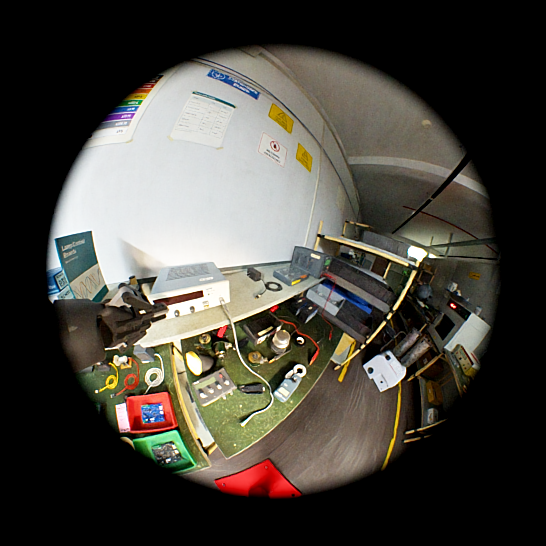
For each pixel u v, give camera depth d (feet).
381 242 1.823
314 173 2.044
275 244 2.176
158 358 0.715
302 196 2.122
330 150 2.019
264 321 1.852
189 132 0.402
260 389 0.862
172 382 0.554
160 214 0.716
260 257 2.044
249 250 1.813
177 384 0.638
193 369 0.766
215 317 0.793
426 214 2.416
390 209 5.434
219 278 0.918
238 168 1.067
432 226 2.838
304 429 0.890
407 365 1.290
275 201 1.734
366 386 1.748
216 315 0.817
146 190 0.477
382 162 1.889
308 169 1.854
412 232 6.180
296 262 2.380
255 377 1.023
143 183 0.412
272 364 1.256
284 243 2.348
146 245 0.709
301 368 1.191
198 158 0.685
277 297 1.274
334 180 2.811
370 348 3.396
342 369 2.673
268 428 0.403
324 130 1.427
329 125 1.348
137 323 0.207
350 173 3.569
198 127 0.416
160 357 0.742
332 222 3.803
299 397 0.792
